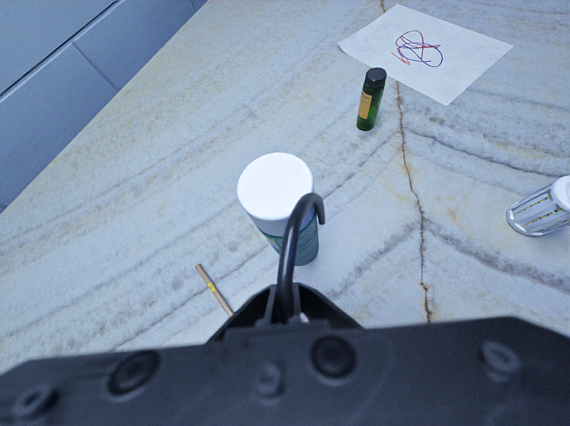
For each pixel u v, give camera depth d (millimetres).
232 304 321
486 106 403
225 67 544
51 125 563
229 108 485
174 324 320
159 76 564
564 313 269
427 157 376
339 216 354
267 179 176
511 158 357
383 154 390
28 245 407
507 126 381
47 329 340
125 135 492
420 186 357
